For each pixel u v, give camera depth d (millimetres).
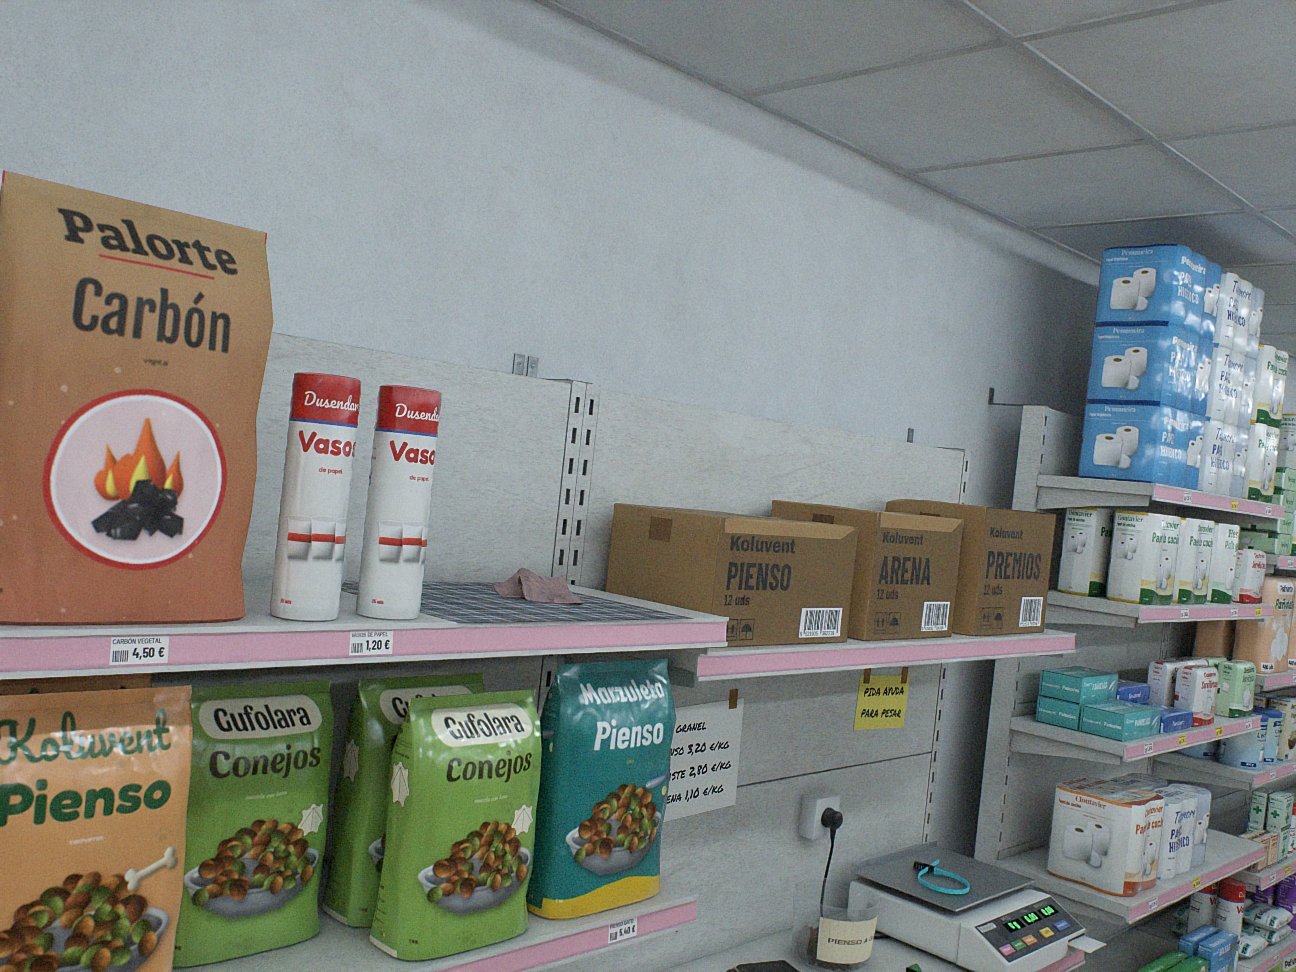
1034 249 3270
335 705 1629
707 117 2296
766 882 2364
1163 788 3215
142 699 1143
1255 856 3452
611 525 1976
